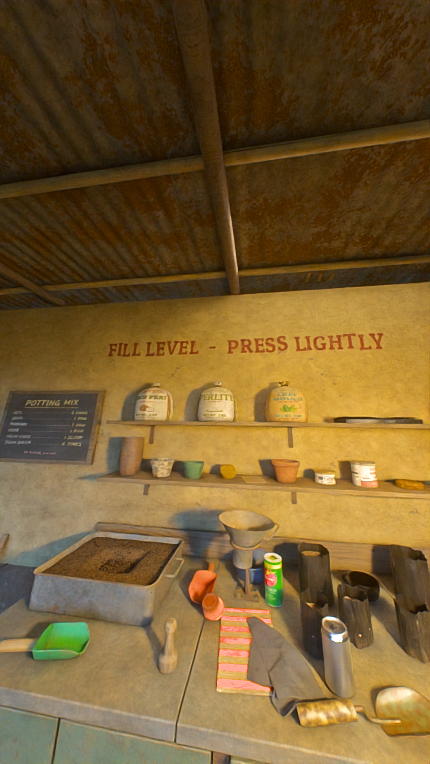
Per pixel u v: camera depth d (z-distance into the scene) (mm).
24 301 1945
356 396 1317
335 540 1136
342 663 579
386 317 1427
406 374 1314
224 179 861
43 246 1313
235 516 941
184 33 526
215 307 1623
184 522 1254
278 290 1721
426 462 1177
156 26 565
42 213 1094
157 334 1626
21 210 1077
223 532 1197
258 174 905
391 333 1394
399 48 601
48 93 686
